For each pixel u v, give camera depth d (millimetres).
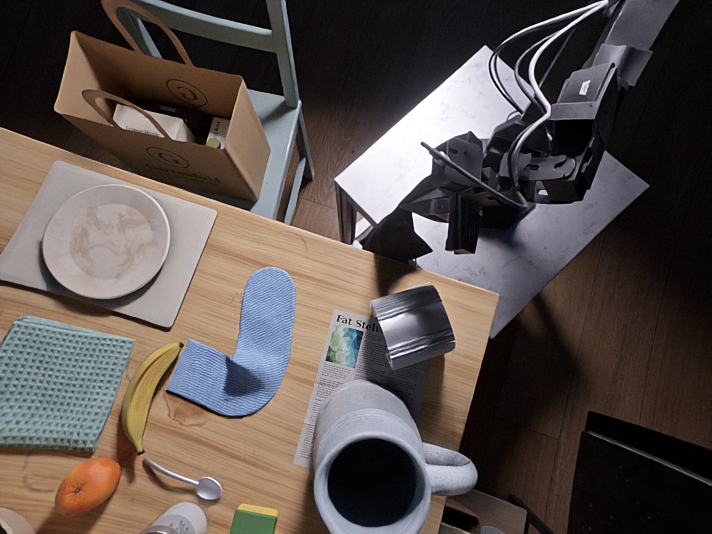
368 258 660
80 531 588
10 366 621
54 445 597
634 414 1342
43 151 688
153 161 861
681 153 1506
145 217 655
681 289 1417
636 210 1468
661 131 1521
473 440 1321
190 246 655
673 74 1558
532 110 645
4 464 604
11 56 1547
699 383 1363
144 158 855
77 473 560
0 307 642
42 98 1525
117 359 623
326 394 620
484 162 739
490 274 803
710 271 1429
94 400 610
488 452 1315
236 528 559
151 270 632
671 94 1545
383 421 409
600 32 564
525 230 820
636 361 1372
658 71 1561
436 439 610
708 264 1433
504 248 813
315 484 358
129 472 599
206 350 627
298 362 629
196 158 793
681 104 1538
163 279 645
